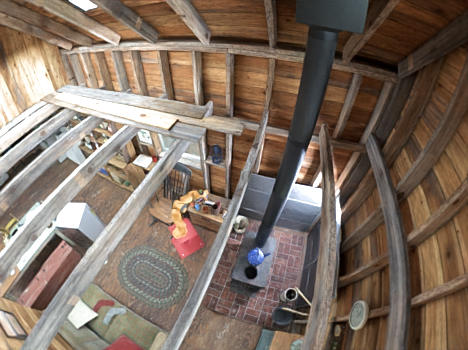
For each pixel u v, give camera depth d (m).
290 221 2.807
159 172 1.343
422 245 0.632
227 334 1.711
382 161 1.235
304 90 0.946
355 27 0.607
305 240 2.779
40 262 2.213
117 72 2.405
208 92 2.229
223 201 2.991
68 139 1.693
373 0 0.692
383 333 0.497
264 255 2.070
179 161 3.028
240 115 2.242
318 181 2.154
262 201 2.751
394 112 1.301
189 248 2.800
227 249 2.781
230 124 1.684
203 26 1.498
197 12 1.350
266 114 1.837
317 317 0.552
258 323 1.807
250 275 2.177
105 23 1.732
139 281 2.313
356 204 1.701
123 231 1.035
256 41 1.665
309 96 0.938
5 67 1.821
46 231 2.128
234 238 2.935
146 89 2.560
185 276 2.427
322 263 0.798
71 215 2.332
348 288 1.236
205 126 1.671
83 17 1.514
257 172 2.470
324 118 1.839
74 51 2.520
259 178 2.477
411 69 0.937
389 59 1.160
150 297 2.125
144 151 3.350
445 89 0.699
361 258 1.281
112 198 3.582
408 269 0.559
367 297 0.904
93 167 1.426
